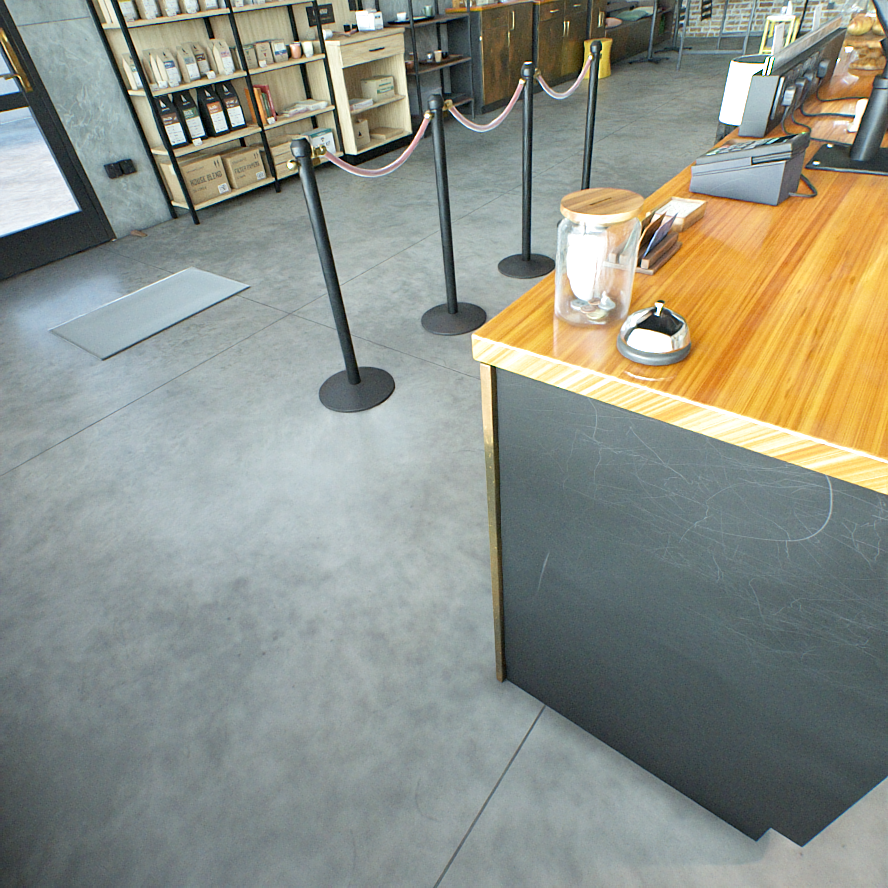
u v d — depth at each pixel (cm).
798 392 59.1
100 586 166.9
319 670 141.1
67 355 277.5
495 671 137.2
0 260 355.9
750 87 127.2
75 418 235.1
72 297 331.3
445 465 194.7
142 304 314.8
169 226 416.3
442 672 138.1
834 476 54.8
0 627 158.8
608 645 98.6
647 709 103.0
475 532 170.9
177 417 229.6
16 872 113.5
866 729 72.7
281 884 108.4
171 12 355.5
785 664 74.9
